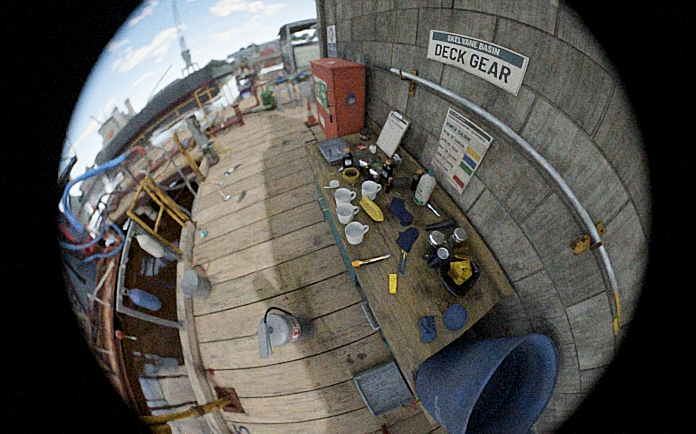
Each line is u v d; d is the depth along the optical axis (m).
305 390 0.928
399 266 0.750
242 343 1.124
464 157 0.701
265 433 0.548
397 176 1.028
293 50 4.483
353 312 1.362
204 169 2.428
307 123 3.221
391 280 0.705
